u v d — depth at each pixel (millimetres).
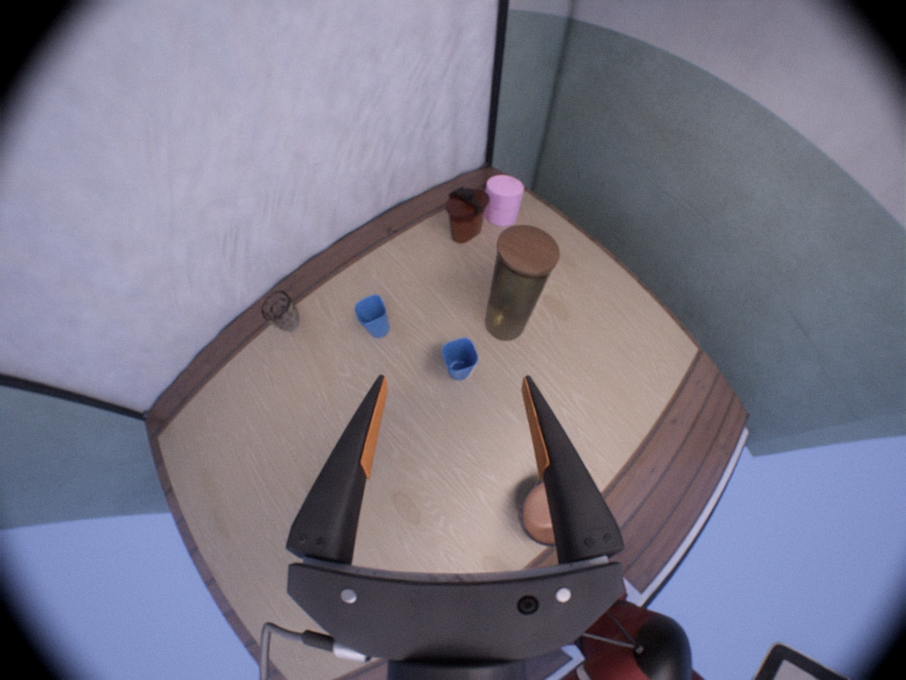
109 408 412
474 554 504
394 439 594
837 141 272
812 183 394
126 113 167
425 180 853
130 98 159
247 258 607
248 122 353
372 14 307
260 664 52
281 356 658
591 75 782
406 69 475
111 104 143
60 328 239
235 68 246
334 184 647
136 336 428
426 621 69
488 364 663
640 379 654
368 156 647
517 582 82
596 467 575
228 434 571
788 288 665
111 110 148
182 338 577
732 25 290
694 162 743
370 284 740
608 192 1210
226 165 388
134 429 597
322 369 648
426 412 619
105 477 525
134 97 162
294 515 514
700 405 628
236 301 665
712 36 349
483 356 670
